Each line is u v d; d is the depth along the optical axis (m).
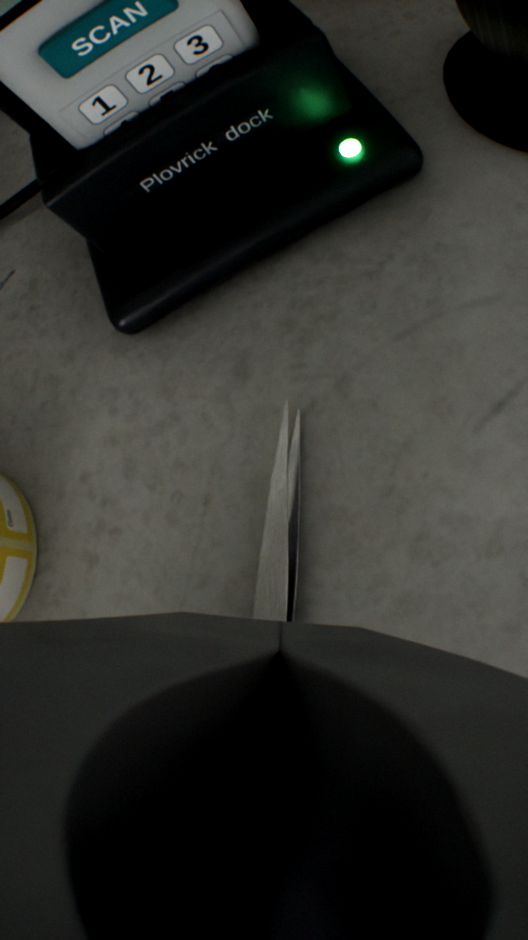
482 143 0.172
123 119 0.159
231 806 0.057
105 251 0.192
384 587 0.155
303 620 0.161
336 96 0.164
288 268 0.187
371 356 0.171
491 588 0.145
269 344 0.184
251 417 0.181
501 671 0.054
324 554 0.163
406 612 0.152
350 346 0.174
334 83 0.159
